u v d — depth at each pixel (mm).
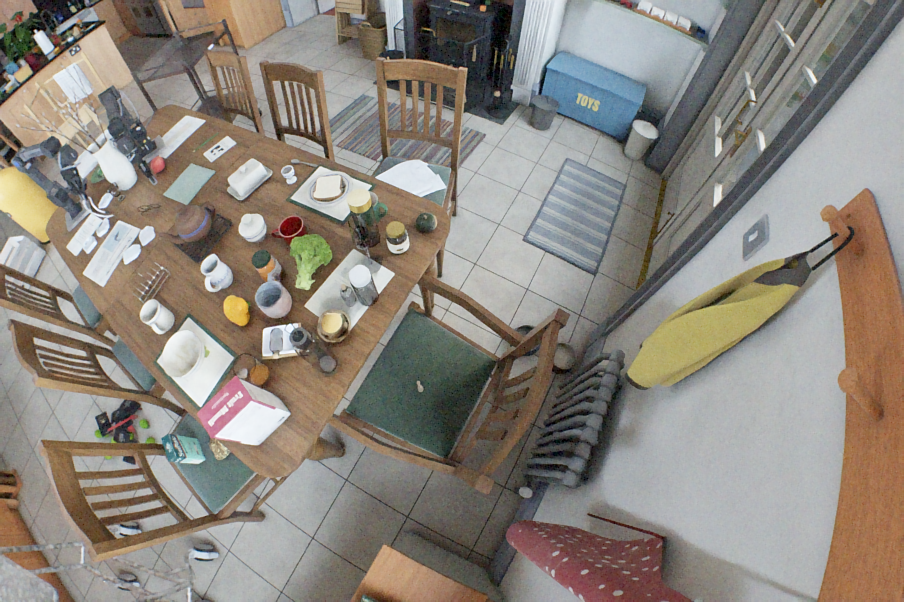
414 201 1245
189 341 928
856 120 381
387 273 1109
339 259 1121
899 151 279
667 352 661
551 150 2528
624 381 1137
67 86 1724
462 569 1185
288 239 1090
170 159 1315
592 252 2124
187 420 1100
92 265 1034
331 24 3452
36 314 899
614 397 1155
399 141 2458
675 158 2311
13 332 680
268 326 1002
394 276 1106
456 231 2128
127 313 970
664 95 2450
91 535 509
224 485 1017
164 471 1369
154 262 1000
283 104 2658
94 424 1396
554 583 776
